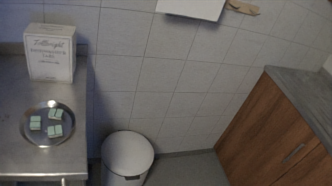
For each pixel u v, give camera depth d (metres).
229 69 1.073
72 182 0.512
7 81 0.585
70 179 0.464
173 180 1.441
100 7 0.685
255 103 1.212
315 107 0.934
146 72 0.946
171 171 1.492
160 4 0.599
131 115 1.122
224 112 1.339
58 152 0.477
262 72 1.162
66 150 0.488
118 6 0.702
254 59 1.069
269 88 1.108
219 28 0.879
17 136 0.469
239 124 1.345
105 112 1.054
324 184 0.759
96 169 1.345
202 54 0.957
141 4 0.720
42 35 0.526
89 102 0.978
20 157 0.433
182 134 1.386
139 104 1.079
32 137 0.479
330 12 0.962
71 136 0.522
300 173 0.888
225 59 1.016
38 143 0.473
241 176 1.298
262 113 1.156
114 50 0.823
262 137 1.148
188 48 0.913
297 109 0.916
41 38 0.531
